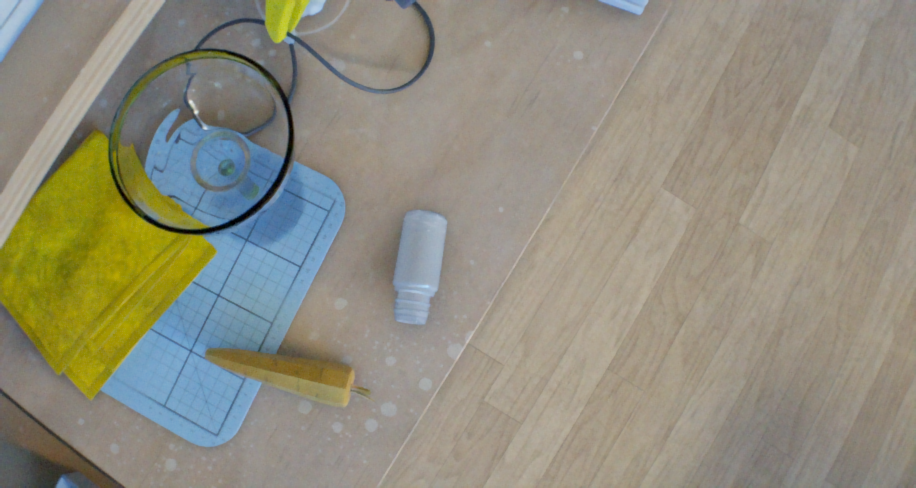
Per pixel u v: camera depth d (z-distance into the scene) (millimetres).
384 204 648
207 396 621
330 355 630
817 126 1537
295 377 598
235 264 636
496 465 1436
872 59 1562
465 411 1451
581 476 1434
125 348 621
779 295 1485
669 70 1550
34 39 250
